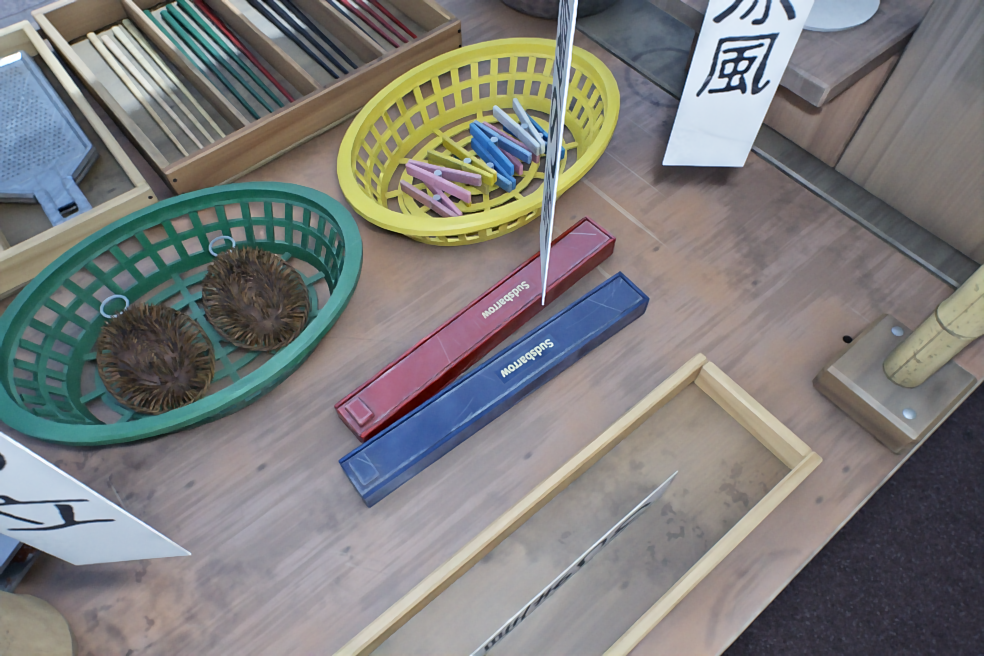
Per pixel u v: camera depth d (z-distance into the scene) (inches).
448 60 23.09
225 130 24.06
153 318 18.37
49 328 18.55
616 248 21.46
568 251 20.46
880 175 21.82
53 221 21.23
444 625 15.58
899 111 20.21
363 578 16.32
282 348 19.42
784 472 17.41
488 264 21.17
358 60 26.01
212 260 21.18
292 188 19.96
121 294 20.08
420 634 15.49
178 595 16.16
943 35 18.20
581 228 20.92
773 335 19.76
